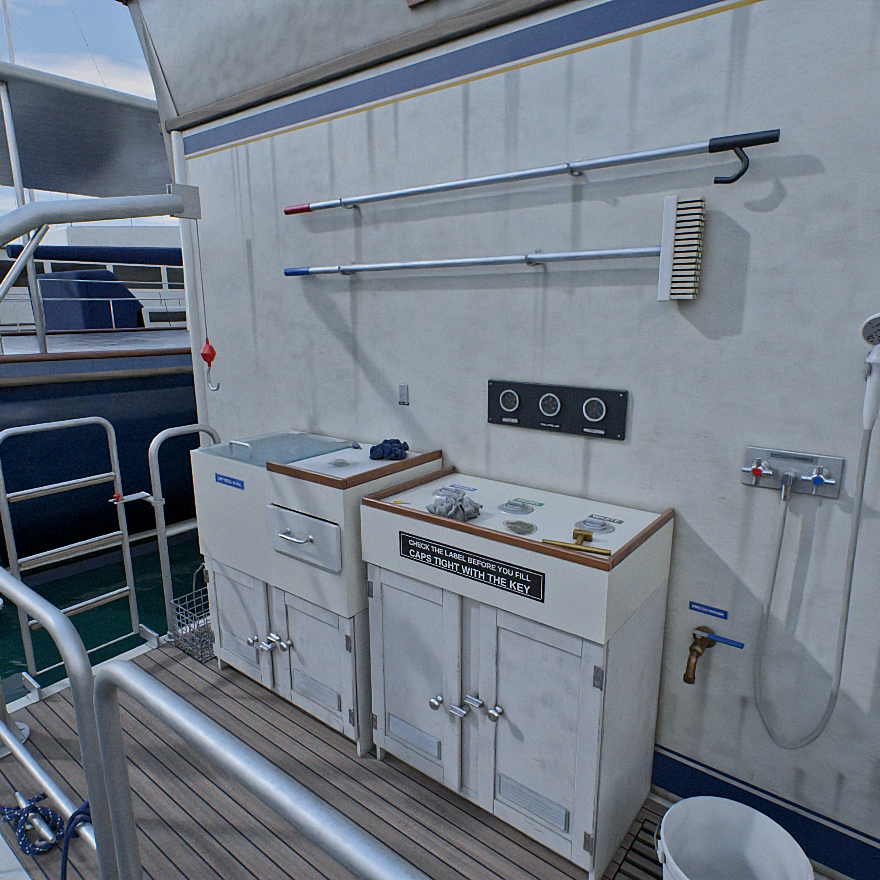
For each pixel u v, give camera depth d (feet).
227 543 6.736
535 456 5.753
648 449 5.064
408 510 5.039
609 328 5.085
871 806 4.502
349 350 7.049
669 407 4.895
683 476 4.924
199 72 7.735
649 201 4.708
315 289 7.221
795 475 4.403
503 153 5.398
